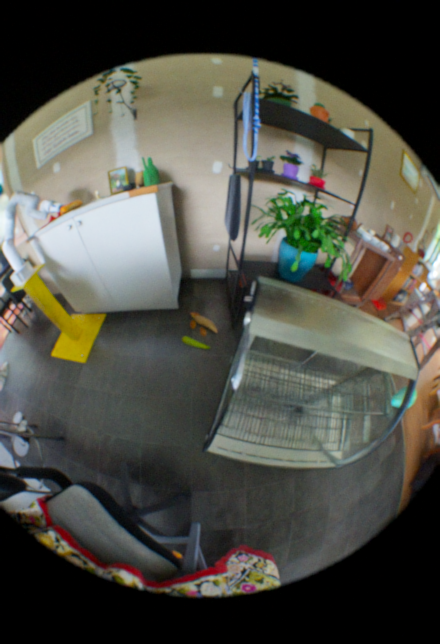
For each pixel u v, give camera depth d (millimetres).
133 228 620
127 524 144
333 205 738
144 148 514
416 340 661
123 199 494
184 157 604
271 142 471
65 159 377
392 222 581
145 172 500
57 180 486
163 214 659
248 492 458
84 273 793
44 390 727
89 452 544
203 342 998
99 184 651
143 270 831
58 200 626
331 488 357
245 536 269
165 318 1125
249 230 1044
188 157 605
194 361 919
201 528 325
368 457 388
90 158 461
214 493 468
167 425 693
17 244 734
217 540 264
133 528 139
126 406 743
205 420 712
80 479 418
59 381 790
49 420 603
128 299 1013
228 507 410
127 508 312
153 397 784
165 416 722
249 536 265
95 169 546
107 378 839
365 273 1039
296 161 445
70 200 671
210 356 937
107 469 503
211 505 423
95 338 1022
